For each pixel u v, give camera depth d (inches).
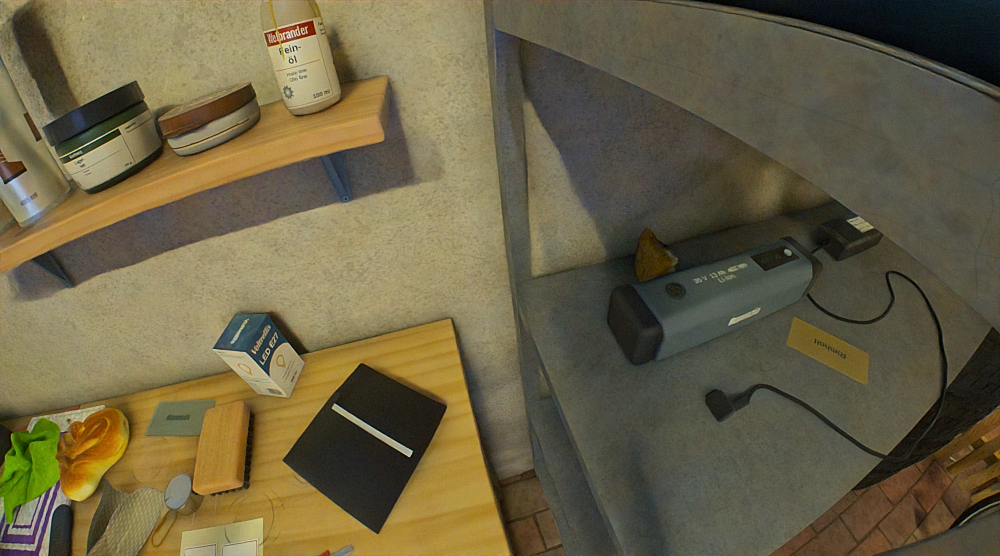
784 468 12.54
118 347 13.98
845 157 2.16
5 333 9.55
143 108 7.04
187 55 8.86
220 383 17.20
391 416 16.13
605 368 16.90
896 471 33.18
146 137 7.22
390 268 18.23
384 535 12.32
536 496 42.82
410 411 16.33
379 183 15.09
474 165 16.18
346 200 14.52
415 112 13.85
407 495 13.70
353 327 19.80
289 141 7.42
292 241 15.27
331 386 17.67
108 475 11.61
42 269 9.48
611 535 11.98
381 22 10.99
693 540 10.93
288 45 7.26
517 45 12.92
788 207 27.14
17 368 10.85
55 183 6.31
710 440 13.87
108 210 6.10
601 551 22.39
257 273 15.47
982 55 2.73
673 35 3.55
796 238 24.45
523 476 44.90
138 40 7.59
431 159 15.27
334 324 19.03
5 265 4.91
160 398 15.86
